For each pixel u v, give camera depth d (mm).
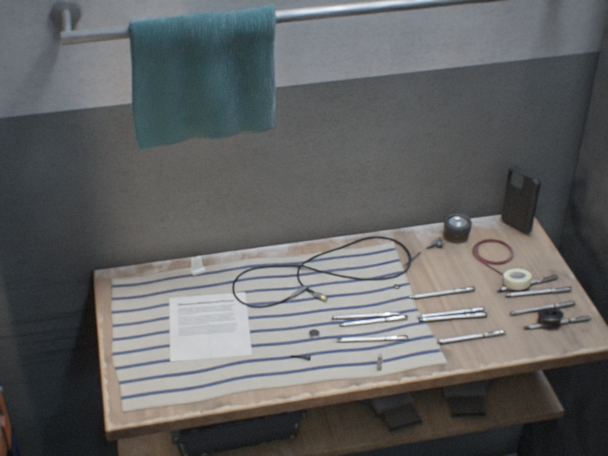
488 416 2251
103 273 2132
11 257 2079
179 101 1799
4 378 2282
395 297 2063
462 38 1982
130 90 1899
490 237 2221
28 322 2196
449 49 1991
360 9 1772
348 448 2185
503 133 2149
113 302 2056
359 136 2075
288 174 2097
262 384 1873
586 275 2265
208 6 1828
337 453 2188
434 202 2228
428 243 2205
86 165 1981
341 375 1889
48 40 1803
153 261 2164
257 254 2179
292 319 2013
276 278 2114
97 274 2129
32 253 2084
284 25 1883
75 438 2452
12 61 1814
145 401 1841
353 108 2030
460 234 2183
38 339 2232
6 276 2107
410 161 2143
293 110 2003
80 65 1846
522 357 1926
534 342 1958
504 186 2242
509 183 2191
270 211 2147
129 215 2076
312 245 2202
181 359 1926
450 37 1975
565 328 1989
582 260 2275
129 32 1700
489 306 2041
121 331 1988
